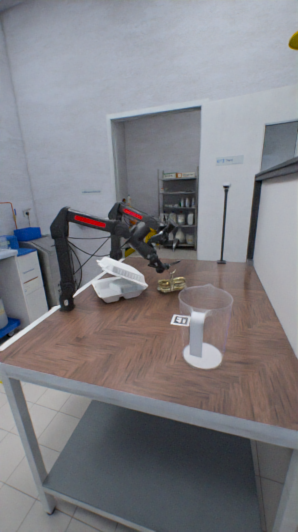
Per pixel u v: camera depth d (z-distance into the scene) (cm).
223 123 193.6
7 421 138.1
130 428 109.5
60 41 221.6
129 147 537.3
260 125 181.8
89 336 79.8
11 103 251.6
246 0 171.1
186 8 183.7
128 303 102.9
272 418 49.1
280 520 58.6
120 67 212.5
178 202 542.0
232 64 186.0
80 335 80.6
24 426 78.8
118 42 206.4
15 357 70.4
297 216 72.7
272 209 105.7
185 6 183.5
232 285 118.4
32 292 239.9
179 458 96.3
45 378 64.3
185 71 197.6
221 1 175.7
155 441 103.3
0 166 245.0
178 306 98.6
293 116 170.5
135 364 66.0
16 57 240.2
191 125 482.6
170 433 106.6
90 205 268.2
